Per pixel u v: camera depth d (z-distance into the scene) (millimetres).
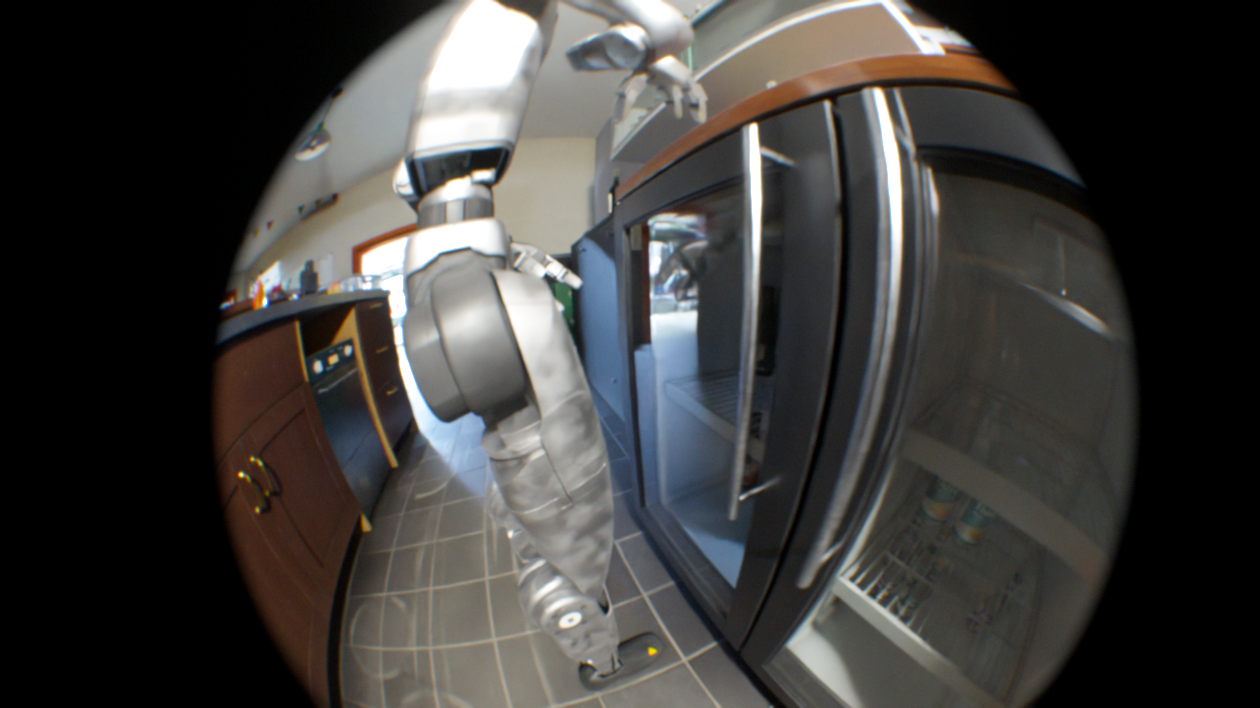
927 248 106
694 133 251
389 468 962
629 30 87
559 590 276
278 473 188
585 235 1509
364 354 794
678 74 222
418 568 583
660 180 317
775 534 279
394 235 1440
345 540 440
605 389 1694
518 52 83
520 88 118
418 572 570
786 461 249
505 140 153
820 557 176
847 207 149
